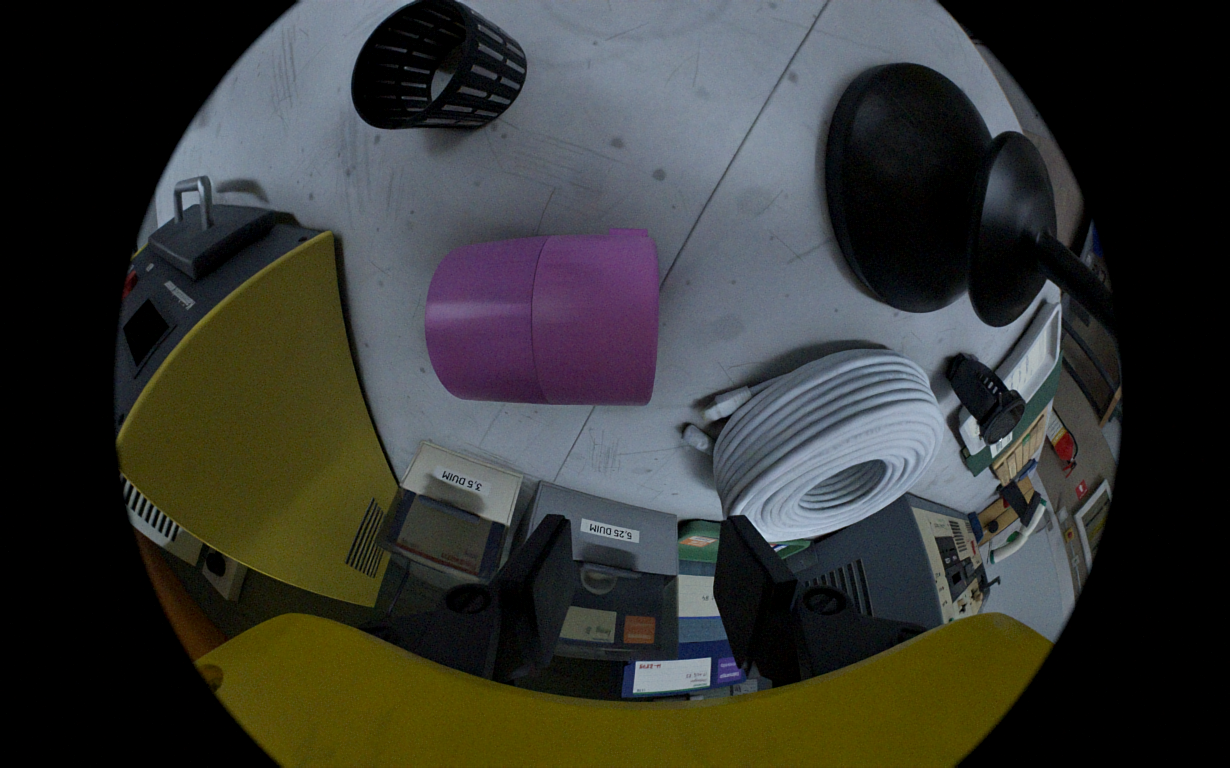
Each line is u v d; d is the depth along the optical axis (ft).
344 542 0.598
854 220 0.274
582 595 0.722
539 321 0.264
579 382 0.297
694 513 0.954
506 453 0.774
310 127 0.194
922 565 0.621
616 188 0.340
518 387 0.306
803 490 0.475
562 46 0.200
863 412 0.353
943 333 0.402
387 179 0.307
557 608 0.221
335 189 0.296
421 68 0.175
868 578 0.825
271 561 0.269
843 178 0.246
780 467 0.416
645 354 0.274
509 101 0.241
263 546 0.253
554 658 1.153
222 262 0.166
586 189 0.342
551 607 0.205
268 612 0.512
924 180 0.170
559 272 0.263
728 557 0.243
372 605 0.785
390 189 0.320
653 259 0.269
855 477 0.584
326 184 0.285
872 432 0.360
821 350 0.482
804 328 0.457
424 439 0.775
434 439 0.768
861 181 0.232
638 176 0.327
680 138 0.286
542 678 1.050
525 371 0.288
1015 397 0.255
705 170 0.312
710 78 0.223
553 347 0.273
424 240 0.387
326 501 0.505
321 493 0.482
